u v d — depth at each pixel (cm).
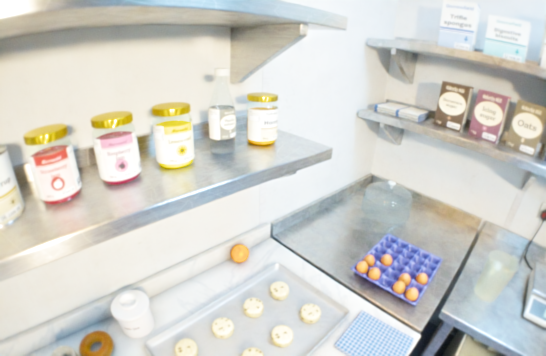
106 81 55.3
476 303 86.3
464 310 83.8
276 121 73.0
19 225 35.2
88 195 45.6
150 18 44.5
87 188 47.8
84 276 66.5
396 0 124.9
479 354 104.6
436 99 130.0
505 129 110.0
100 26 47.8
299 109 105.1
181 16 44.9
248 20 53.7
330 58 106.6
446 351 135.3
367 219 134.0
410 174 152.7
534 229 110.0
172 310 79.6
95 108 55.8
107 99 57.1
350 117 132.3
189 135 56.8
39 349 57.2
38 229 35.1
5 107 40.8
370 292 92.2
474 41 96.9
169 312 78.8
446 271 101.9
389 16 125.5
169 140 54.1
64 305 63.7
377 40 113.2
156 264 83.7
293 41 59.4
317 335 76.1
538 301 77.3
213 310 81.4
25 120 45.0
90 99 54.2
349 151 143.0
